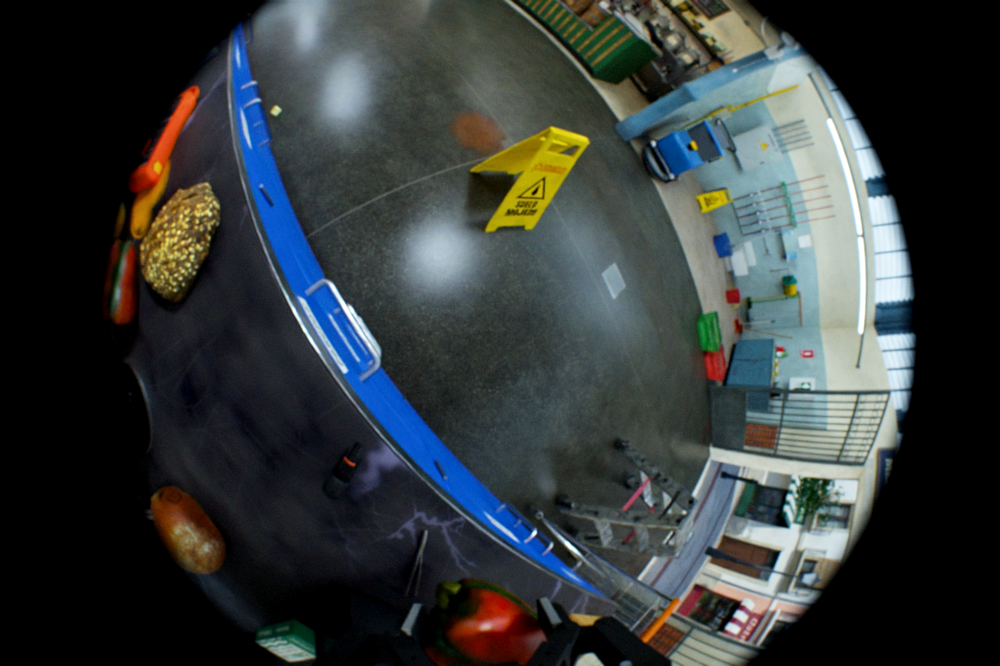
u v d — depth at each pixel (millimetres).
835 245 1670
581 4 1260
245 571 86
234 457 121
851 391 891
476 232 1227
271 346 153
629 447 1570
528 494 1305
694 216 2895
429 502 211
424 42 1049
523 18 1603
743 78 823
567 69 1797
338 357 252
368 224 971
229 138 105
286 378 159
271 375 152
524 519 498
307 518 149
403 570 186
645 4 1352
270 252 162
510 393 1279
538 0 1374
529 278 1367
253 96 333
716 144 1630
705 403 2713
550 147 927
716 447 2823
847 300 1746
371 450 191
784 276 2907
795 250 2487
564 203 1537
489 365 1231
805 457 1518
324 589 135
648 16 1649
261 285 149
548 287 1427
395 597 173
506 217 1188
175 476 68
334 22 648
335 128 849
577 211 1591
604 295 1663
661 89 2528
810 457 1445
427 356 1088
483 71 1287
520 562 256
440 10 1085
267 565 107
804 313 2765
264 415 145
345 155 894
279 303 158
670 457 2180
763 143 1931
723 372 2644
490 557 237
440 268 1132
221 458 112
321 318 288
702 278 2770
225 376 126
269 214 227
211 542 63
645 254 1990
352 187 925
